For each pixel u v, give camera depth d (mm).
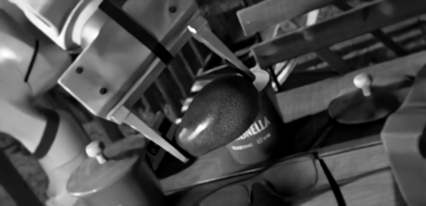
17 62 1000
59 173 1068
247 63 2326
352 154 545
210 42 468
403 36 2493
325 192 510
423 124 369
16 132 1017
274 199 538
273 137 603
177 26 464
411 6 1058
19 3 494
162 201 600
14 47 986
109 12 461
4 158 1379
